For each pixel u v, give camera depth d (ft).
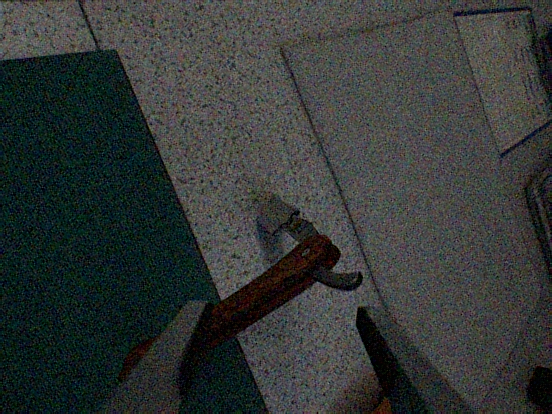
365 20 1.187
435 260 1.239
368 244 1.047
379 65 1.180
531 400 1.554
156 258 0.706
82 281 0.628
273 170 0.900
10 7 0.620
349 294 1.002
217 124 0.824
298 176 0.945
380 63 1.184
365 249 1.037
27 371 0.571
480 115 1.530
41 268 0.596
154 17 0.767
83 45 0.680
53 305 0.600
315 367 0.905
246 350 0.801
